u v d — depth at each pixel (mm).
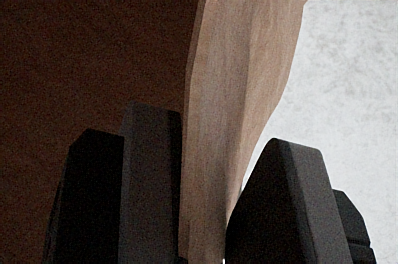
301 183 97
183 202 74
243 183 493
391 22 422
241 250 107
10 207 131
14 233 126
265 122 172
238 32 103
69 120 164
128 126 97
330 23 432
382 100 444
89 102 172
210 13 65
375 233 485
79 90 176
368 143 459
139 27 218
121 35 212
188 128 70
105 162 93
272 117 467
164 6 234
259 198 105
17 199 134
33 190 139
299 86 454
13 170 143
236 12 99
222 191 107
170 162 91
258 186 107
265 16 142
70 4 214
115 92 179
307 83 451
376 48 431
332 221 92
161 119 98
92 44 201
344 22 429
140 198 83
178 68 197
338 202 104
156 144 93
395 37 425
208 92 89
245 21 110
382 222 480
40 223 130
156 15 227
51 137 157
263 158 108
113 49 201
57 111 167
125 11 224
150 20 223
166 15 228
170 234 80
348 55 437
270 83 160
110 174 91
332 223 92
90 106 170
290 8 172
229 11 94
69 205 84
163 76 192
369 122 452
